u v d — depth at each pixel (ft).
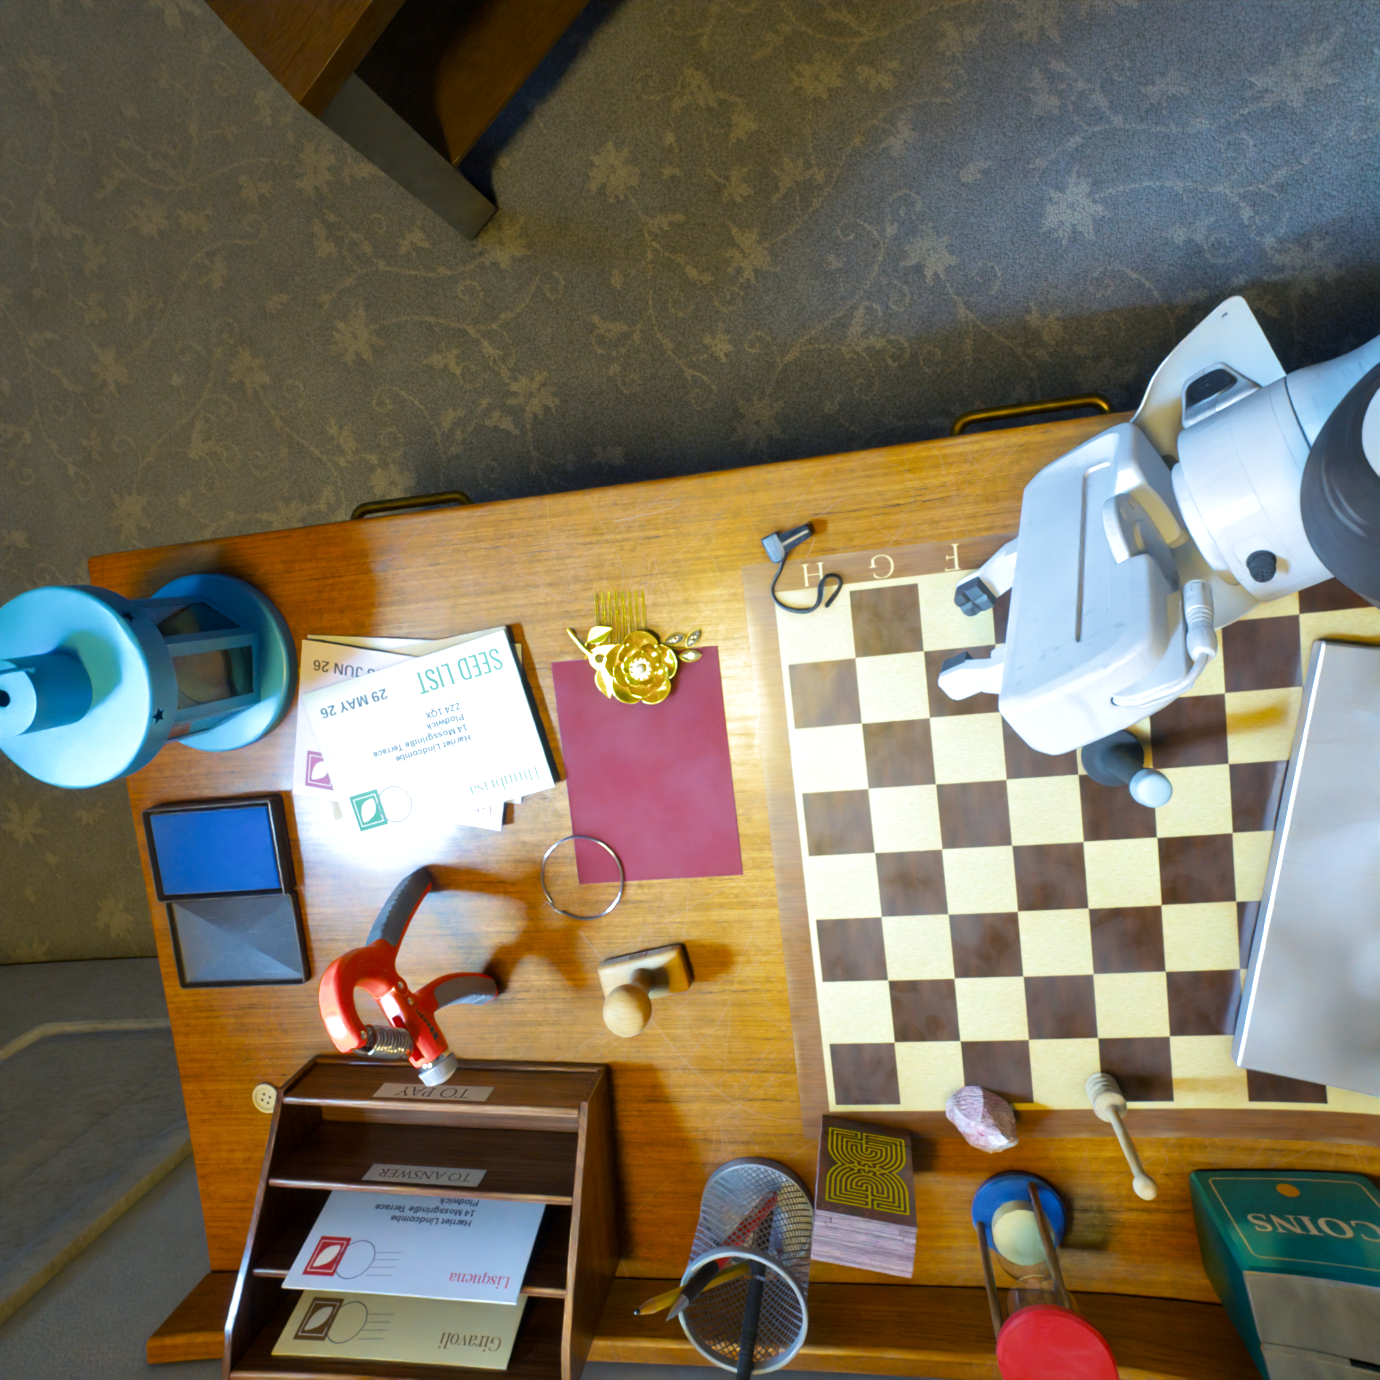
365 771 2.268
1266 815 1.964
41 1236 2.908
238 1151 2.517
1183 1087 2.062
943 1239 2.202
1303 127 3.906
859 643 2.065
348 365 4.737
